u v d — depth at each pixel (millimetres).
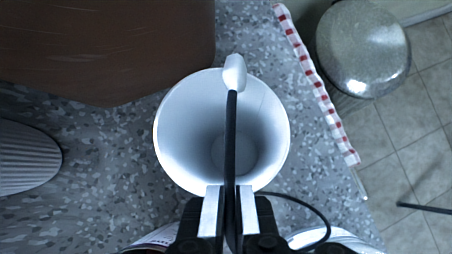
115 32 143
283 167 287
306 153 293
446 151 1409
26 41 144
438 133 1400
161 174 258
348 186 304
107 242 243
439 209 1134
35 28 137
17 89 235
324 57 672
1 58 156
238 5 280
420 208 1211
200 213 90
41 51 150
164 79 233
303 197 291
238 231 78
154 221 255
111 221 245
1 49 150
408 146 1354
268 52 286
